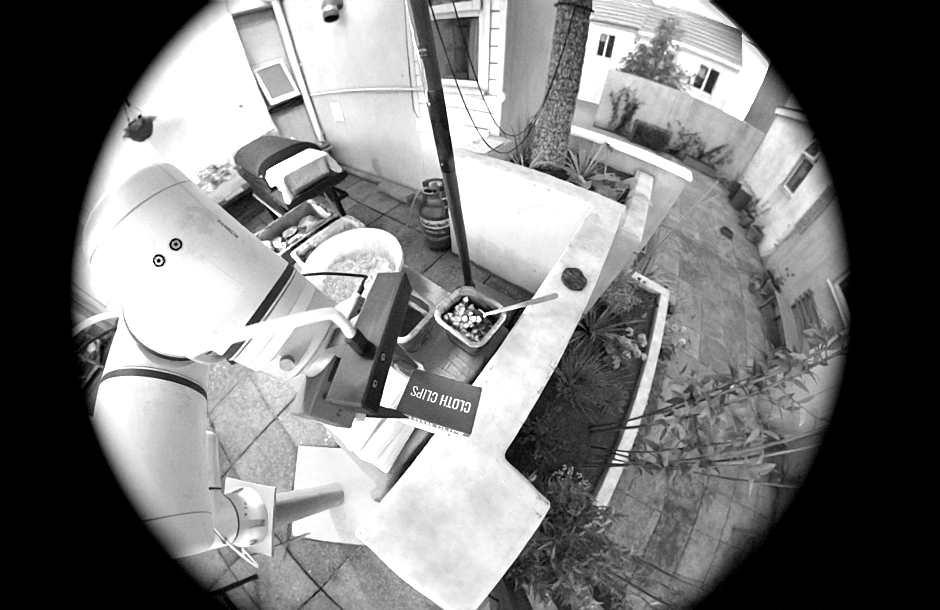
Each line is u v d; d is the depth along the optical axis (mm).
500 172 1206
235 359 147
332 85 2058
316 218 1189
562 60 1006
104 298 1432
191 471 104
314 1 1275
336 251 878
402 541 367
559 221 1197
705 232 3740
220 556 693
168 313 105
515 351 614
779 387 388
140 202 79
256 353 147
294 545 835
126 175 70
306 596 671
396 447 563
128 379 93
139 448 77
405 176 2526
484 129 1585
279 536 851
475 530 382
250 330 104
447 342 769
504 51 1092
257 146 1355
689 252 3366
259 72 1859
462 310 697
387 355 174
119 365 93
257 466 1062
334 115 2415
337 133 2665
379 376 160
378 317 181
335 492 959
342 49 1624
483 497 421
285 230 1067
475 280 1866
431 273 1915
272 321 111
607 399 1553
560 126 1317
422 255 2037
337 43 1589
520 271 1678
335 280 840
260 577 681
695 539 1209
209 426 1156
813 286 1833
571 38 893
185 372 138
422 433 605
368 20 1290
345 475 1081
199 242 111
